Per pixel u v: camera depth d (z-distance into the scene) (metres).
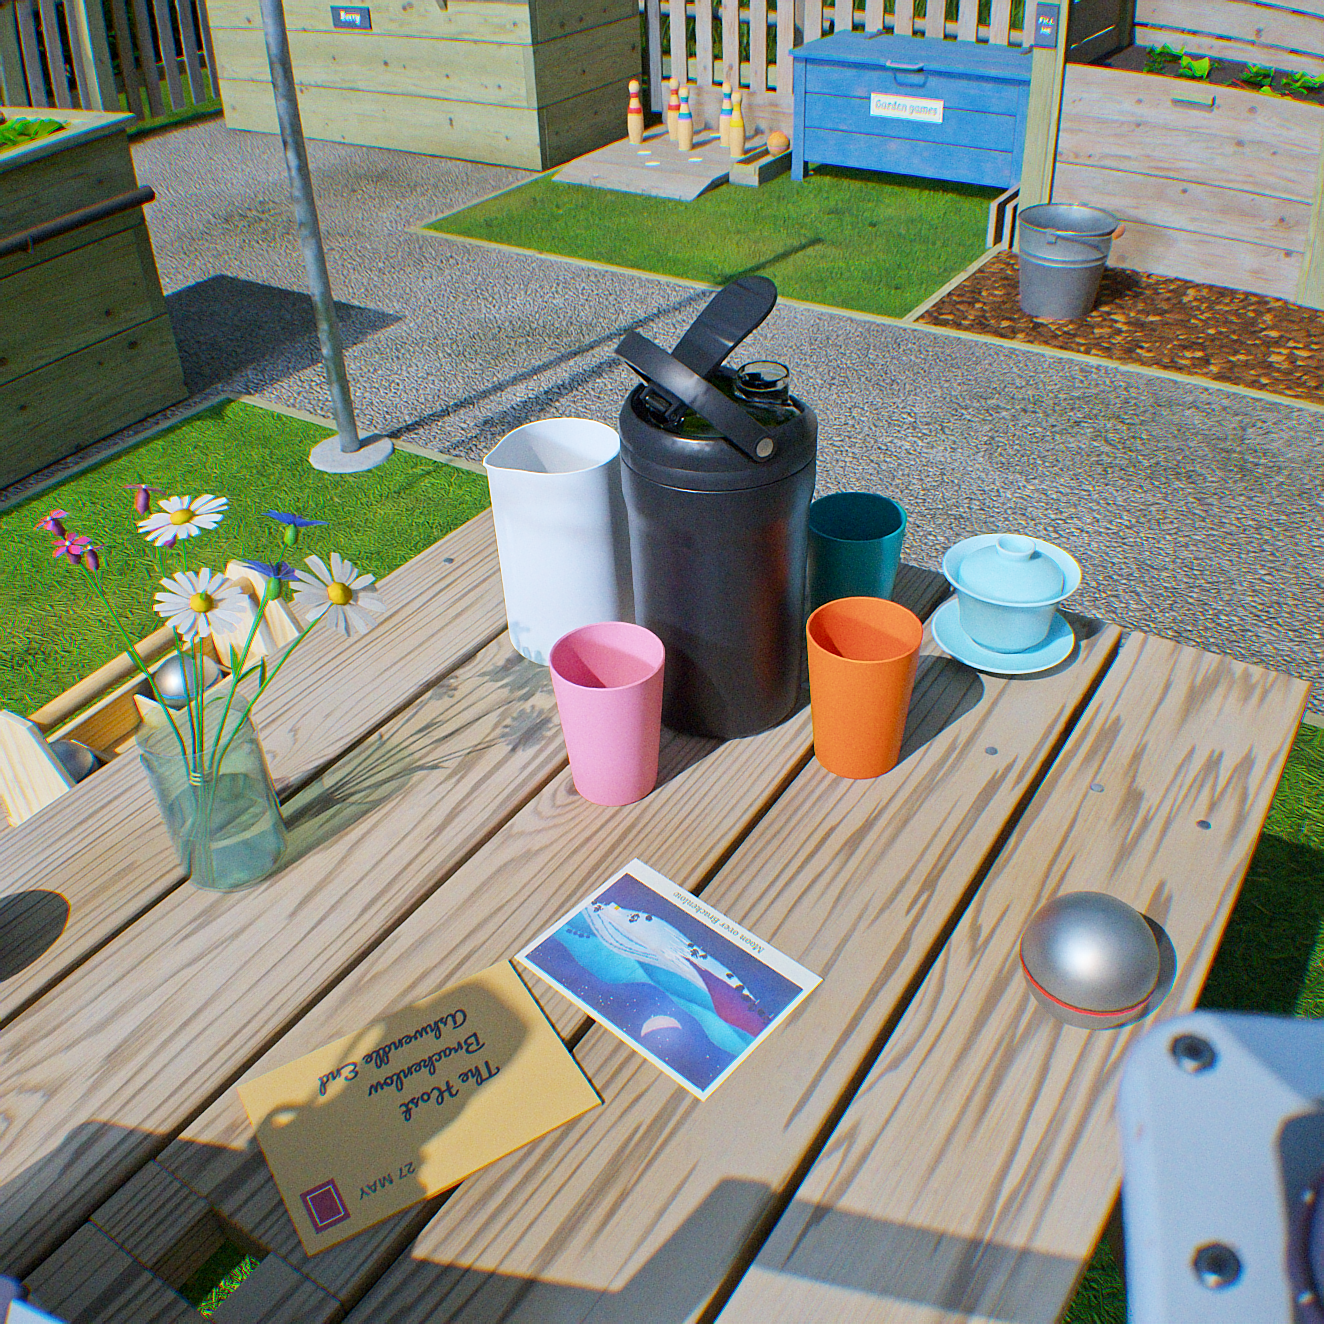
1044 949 0.665
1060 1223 0.597
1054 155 3.657
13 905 0.795
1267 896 1.706
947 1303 0.568
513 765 0.888
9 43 4.973
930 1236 0.596
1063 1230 0.594
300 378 3.288
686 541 0.804
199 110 5.927
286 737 0.924
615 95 5.035
